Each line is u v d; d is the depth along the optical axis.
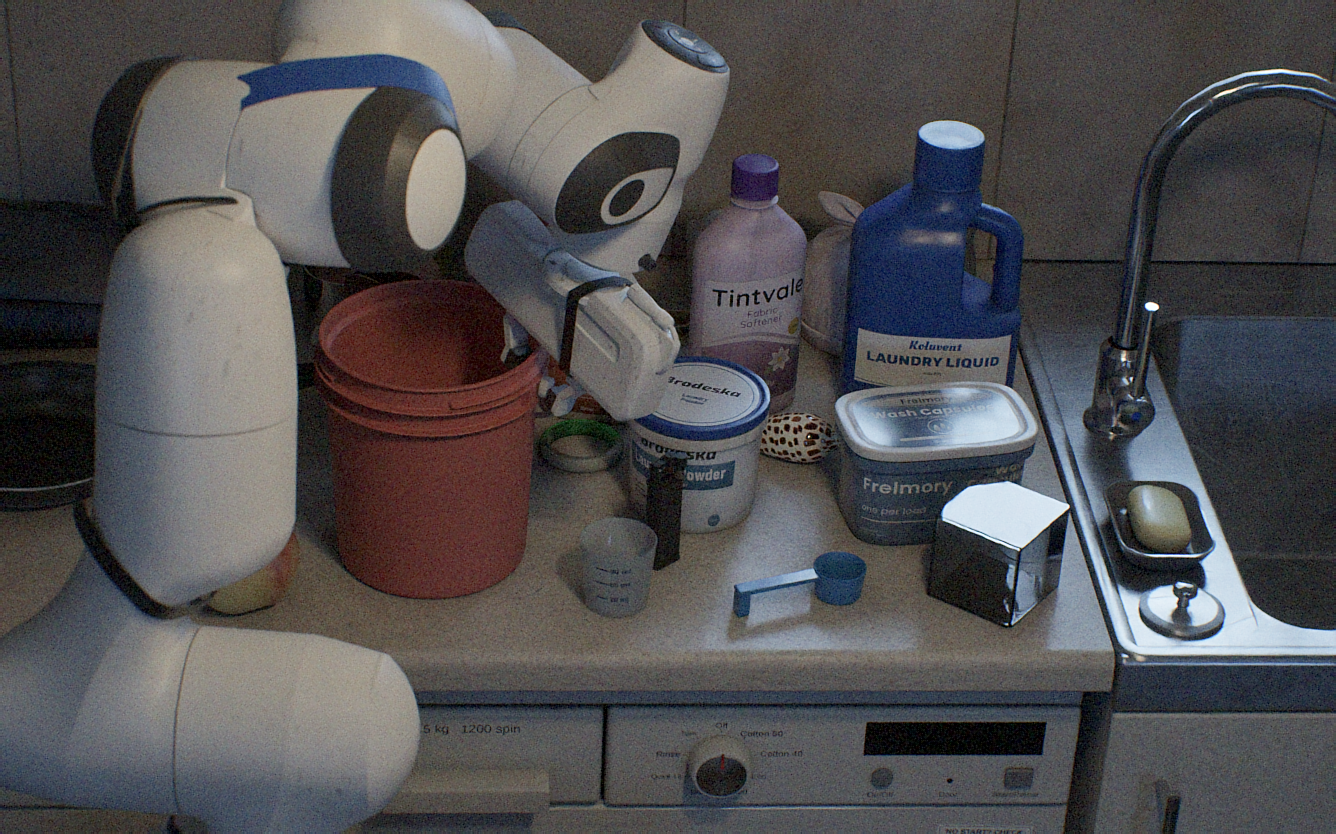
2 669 1.604
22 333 2.491
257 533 1.563
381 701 1.601
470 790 2.232
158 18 2.555
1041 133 2.665
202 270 1.512
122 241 1.549
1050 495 2.383
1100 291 2.695
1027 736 2.266
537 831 2.295
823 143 2.658
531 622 2.197
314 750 1.586
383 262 1.566
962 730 2.259
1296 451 2.738
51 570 2.229
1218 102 2.320
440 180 1.559
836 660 2.179
